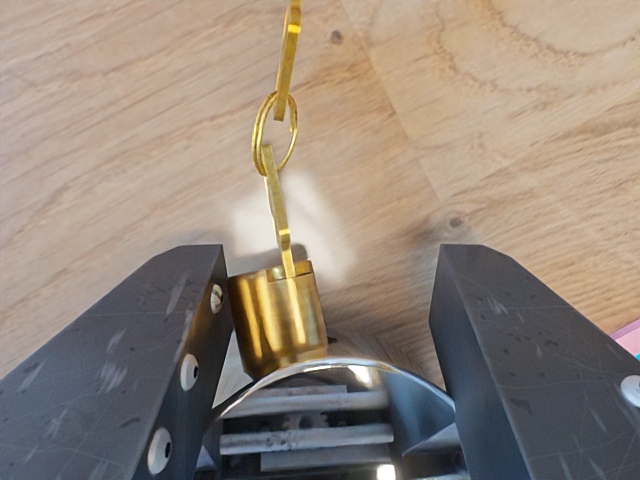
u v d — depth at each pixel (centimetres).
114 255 11.4
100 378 6.9
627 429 6.1
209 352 9.1
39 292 11.3
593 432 6.1
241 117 11.3
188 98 11.1
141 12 10.7
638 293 13.1
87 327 7.9
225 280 10.4
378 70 11.5
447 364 9.6
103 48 10.7
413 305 12.4
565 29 11.9
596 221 12.7
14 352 11.4
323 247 11.9
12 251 11.1
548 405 6.4
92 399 6.5
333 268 12.0
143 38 10.8
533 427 6.1
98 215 11.2
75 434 6.1
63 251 11.2
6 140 10.8
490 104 11.9
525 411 6.4
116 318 8.1
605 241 12.8
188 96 11.1
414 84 11.6
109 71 10.8
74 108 10.8
